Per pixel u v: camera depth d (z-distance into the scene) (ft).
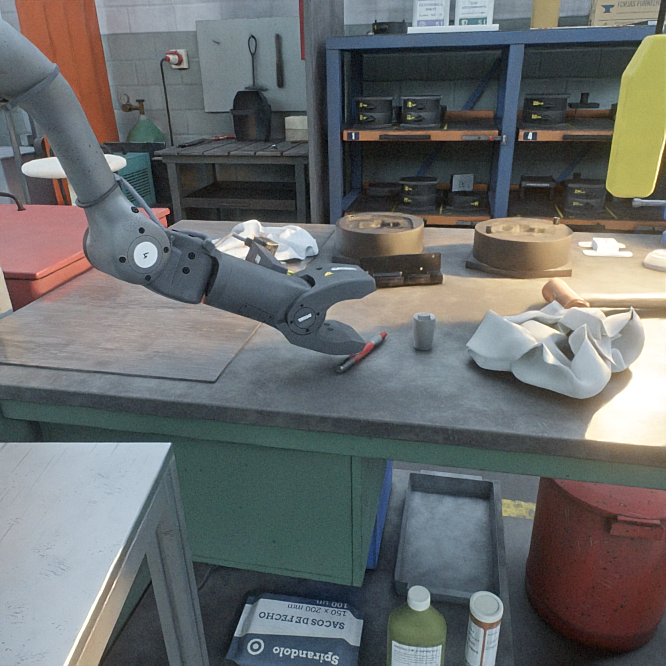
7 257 3.704
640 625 4.272
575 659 4.338
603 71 10.154
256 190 11.775
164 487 2.128
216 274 2.131
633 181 2.829
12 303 3.532
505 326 2.328
